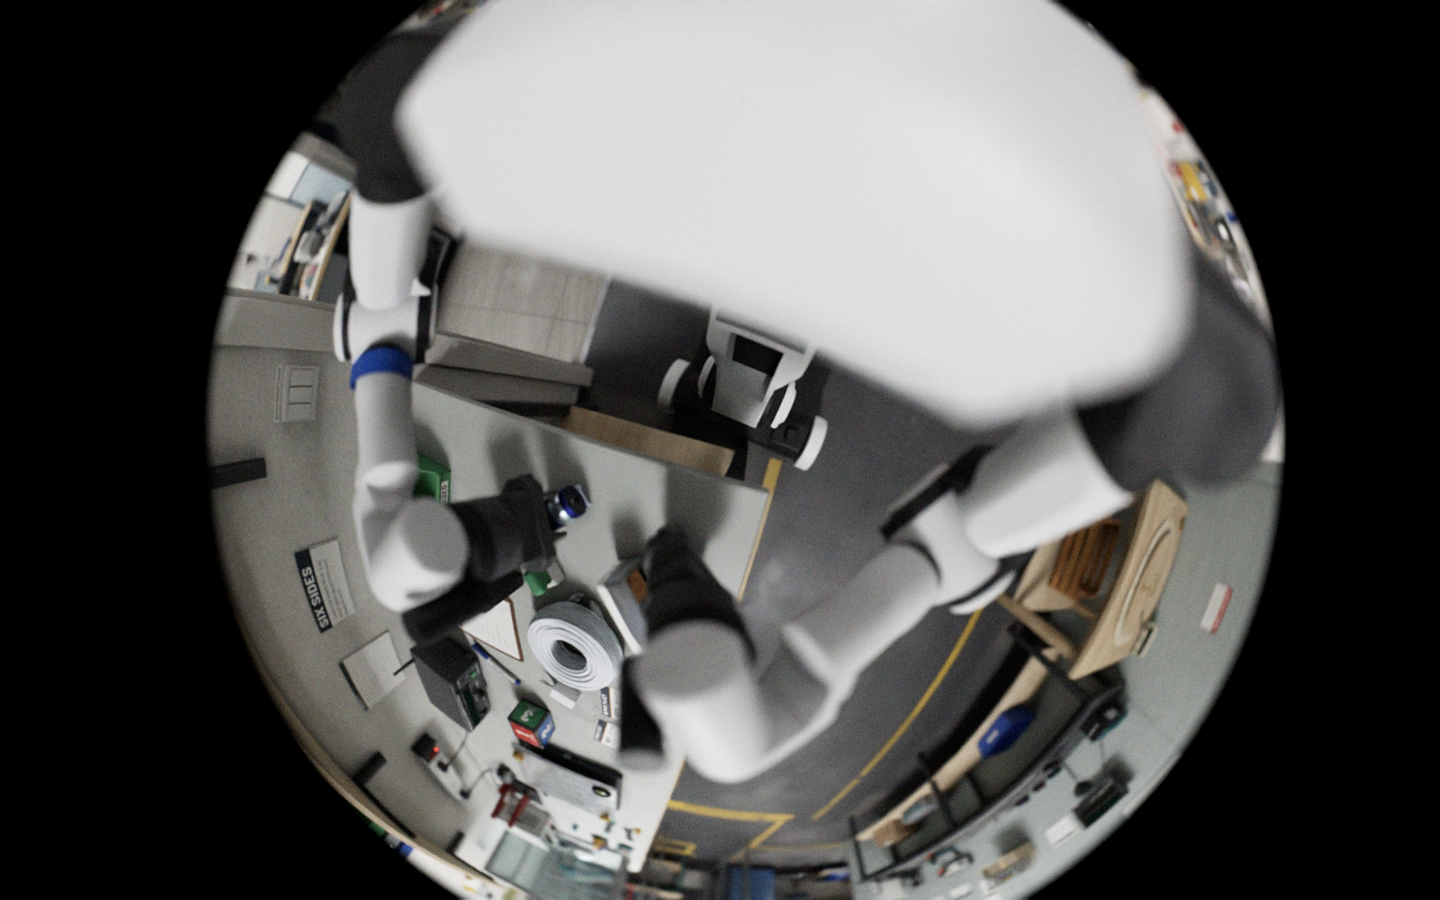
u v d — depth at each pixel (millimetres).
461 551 189
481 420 452
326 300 510
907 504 273
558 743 508
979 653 1385
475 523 236
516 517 309
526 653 484
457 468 459
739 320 477
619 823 549
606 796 444
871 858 1137
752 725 153
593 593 467
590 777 493
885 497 1330
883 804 1530
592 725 495
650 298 1294
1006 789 628
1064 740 540
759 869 1598
